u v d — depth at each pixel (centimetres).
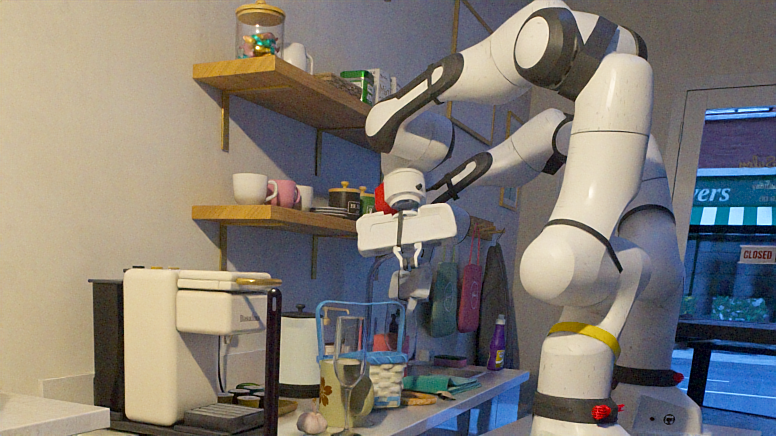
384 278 261.0
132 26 138.4
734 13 360.8
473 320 338.8
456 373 243.0
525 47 110.0
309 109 180.3
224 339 125.7
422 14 259.1
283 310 201.9
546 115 165.5
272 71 147.2
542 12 108.3
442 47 280.3
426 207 149.8
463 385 195.4
